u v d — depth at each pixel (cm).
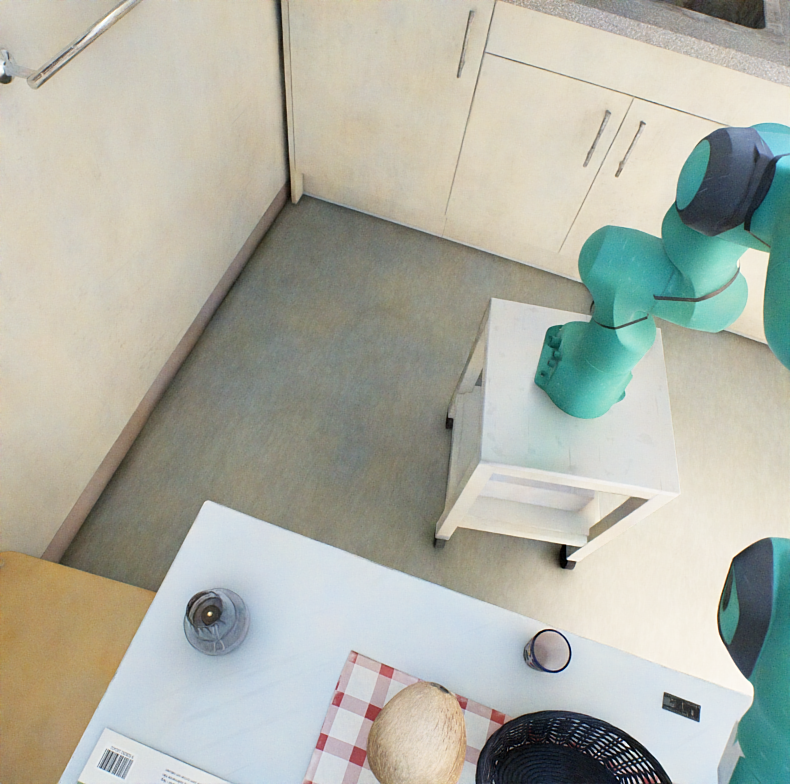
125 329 139.0
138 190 125.4
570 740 70.5
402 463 166.5
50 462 127.1
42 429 120.7
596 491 145.2
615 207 172.1
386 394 177.4
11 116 87.5
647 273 83.4
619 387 108.5
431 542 155.8
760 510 170.0
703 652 147.8
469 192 185.2
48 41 89.2
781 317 44.0
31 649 94.1
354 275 199.9
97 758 64.5
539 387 115.9
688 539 163.2
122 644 96.0
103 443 146.4
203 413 168.3
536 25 138.2
